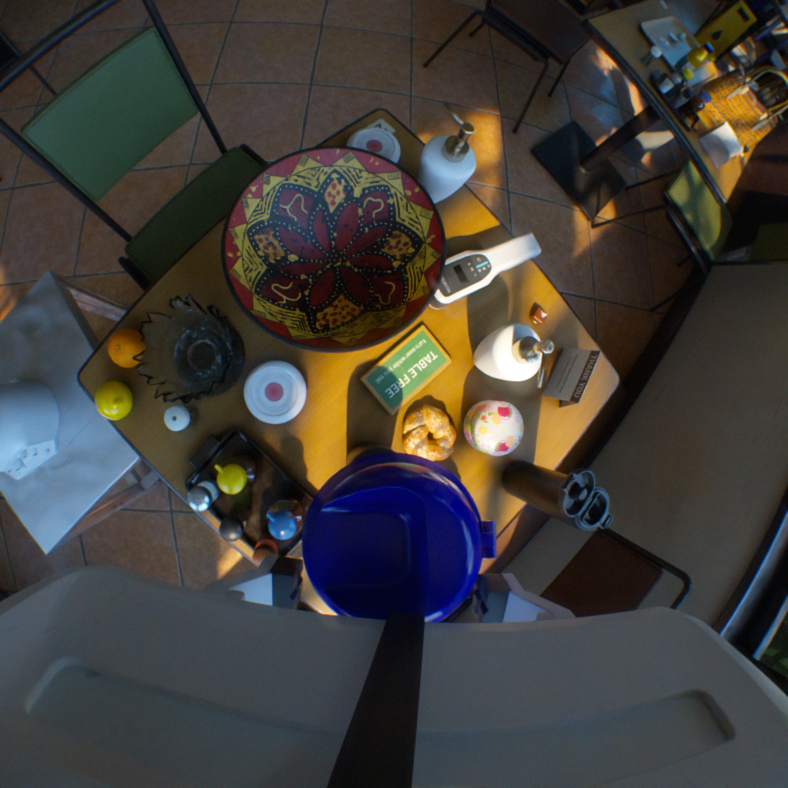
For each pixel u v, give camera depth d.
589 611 0.688
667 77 0.718
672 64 0.741
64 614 0.054
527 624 0.087
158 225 0.675
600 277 1.506
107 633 0.055
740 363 1.010
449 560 0.110
